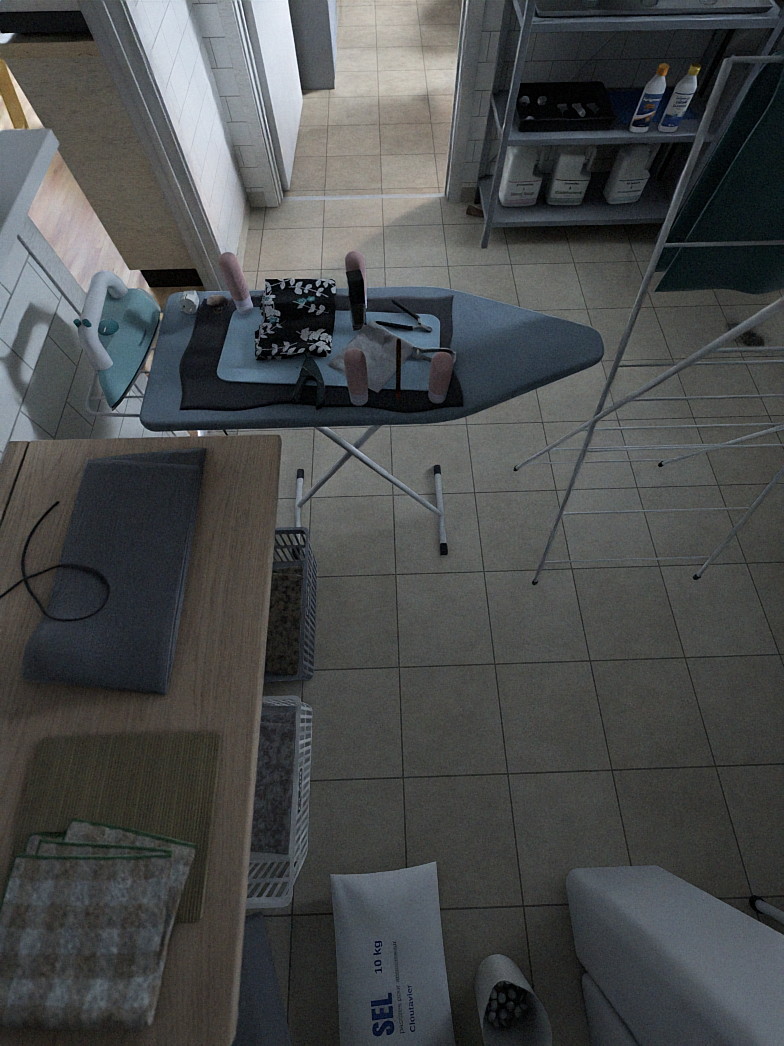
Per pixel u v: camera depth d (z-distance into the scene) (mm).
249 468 844
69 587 732
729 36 1946
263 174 2401
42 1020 527
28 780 640
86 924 559
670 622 1611
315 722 1485
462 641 1588
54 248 2424
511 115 1872
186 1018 540
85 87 1570
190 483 807
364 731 1474
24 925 559
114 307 959
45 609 737
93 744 654
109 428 1187
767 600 1642
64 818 618
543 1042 1067
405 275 2329
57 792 630
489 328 1007
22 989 538
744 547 1724
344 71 3150
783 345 2128
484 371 958
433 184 2633
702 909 1021
